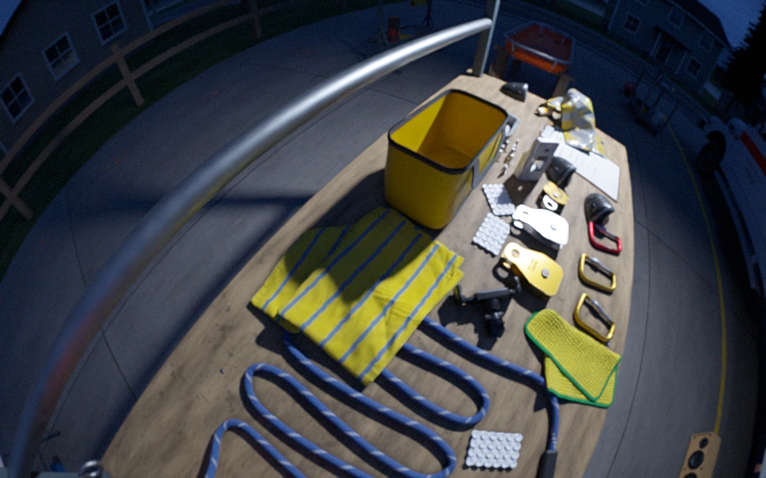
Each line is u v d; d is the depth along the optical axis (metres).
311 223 0.539
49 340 0.994
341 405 0.369
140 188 1.785
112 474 0.228
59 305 1.161
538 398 0.368
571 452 0.311
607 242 0.535
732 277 1.411
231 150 0.276
